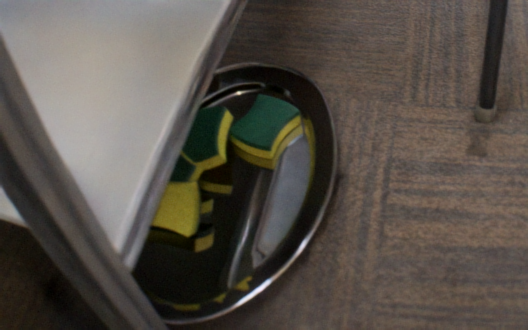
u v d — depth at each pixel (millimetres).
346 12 1089
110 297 448
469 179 791
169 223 705
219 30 717
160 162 559
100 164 532
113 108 592
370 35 1038
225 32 744
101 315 484
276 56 1000
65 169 391
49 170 375
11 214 477
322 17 1080
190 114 636
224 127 826
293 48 1015
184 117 631
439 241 715
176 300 645
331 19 1075
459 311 634
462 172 801
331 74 964
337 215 752
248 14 1091
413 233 726
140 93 610
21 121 346
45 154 366
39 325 597
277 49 1014
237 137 827
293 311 640
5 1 746
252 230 732
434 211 752
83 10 726
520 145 834
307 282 672
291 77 927
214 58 707
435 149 836
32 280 648
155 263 686
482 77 858
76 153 541
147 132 566
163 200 709
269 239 721
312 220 720
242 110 902
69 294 639
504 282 661
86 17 715
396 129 869
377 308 642
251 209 759
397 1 1112
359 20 1071
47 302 625
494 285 659
